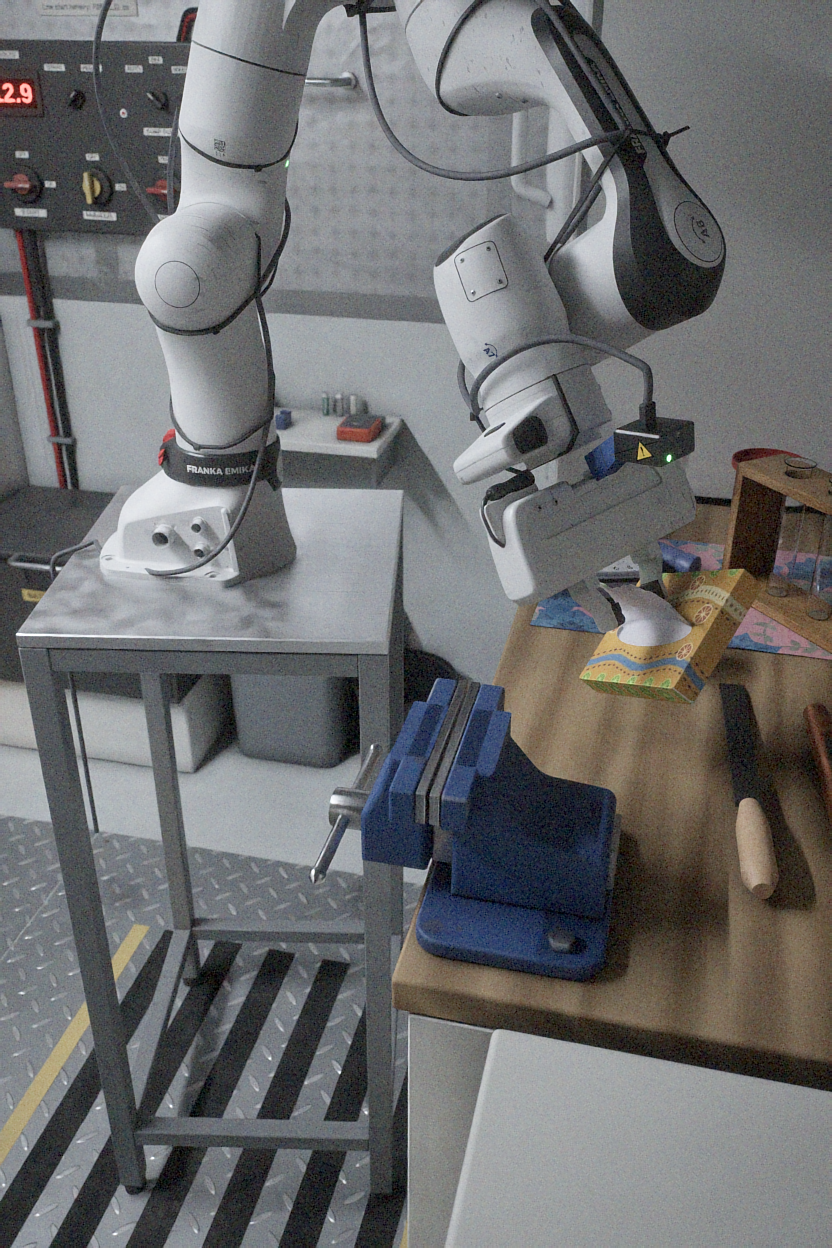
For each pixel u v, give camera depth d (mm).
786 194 1285
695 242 799
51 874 2141
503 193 2029
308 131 2058
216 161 1057
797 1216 595
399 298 2164
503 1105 654
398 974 735
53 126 2113
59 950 1967
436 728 768
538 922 759
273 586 1224
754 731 991
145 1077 1572
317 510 1415
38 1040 1794
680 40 1238
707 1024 701
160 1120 1511
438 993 728
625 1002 716
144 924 2025
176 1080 1728
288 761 2460
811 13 1198
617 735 984
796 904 797
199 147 1055
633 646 892
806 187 1277
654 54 1250
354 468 2357
